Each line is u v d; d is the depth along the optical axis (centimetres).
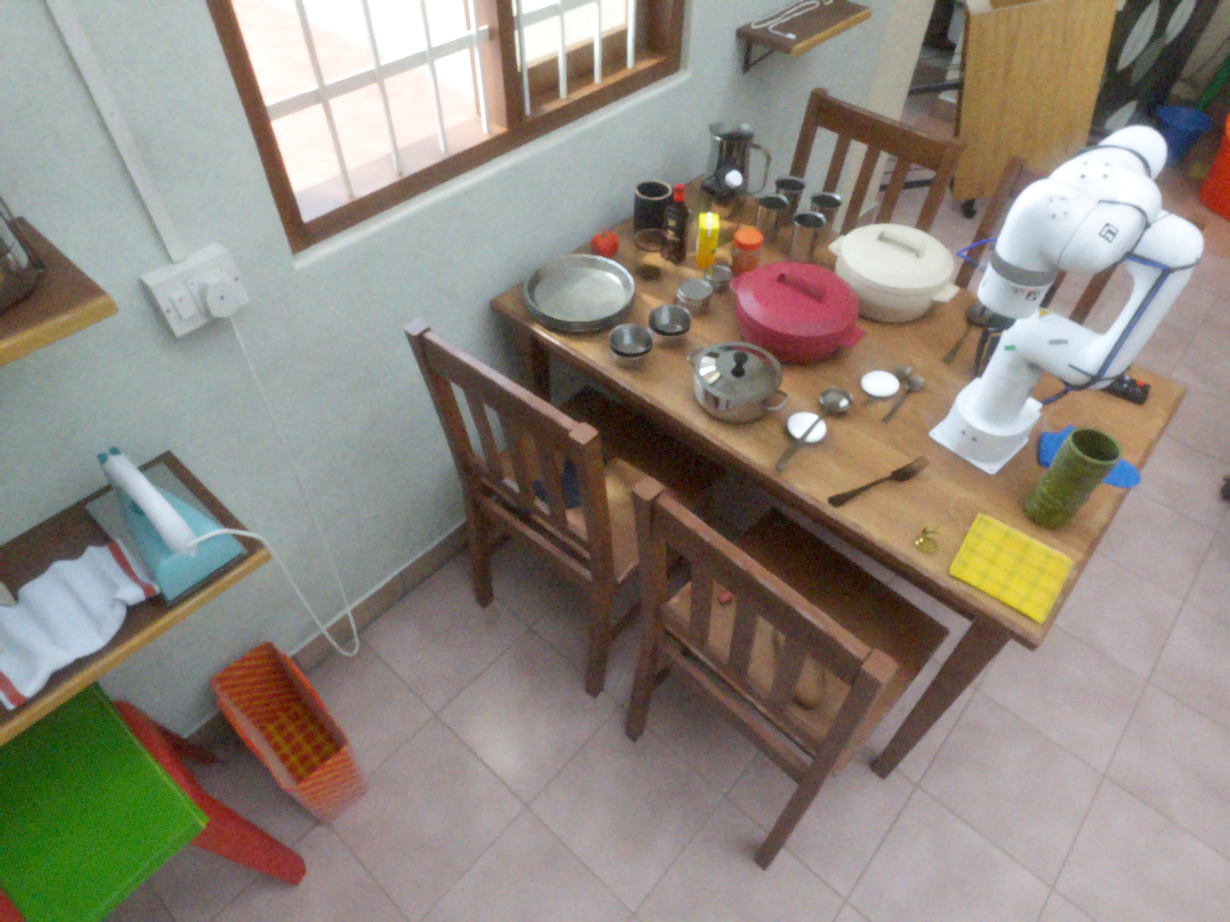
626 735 177.8
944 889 158.5
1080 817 168.4
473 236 154.2
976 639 125.3
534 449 175.6
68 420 112.0
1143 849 164.4
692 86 182.9
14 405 105.3
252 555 113.6
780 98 216.4
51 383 107.5
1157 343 276.2
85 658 102.3
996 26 271.8
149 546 104.5
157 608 107.4
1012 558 121.5
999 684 188.5
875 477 132.7
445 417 146.7
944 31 424.4
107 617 102.8
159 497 101.6
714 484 170.2
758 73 201.4
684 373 149.2
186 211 109.2
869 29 234.9
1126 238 83.9
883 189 331.2
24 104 89.1
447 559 209.9
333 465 157.9
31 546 113.8
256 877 157.2
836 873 160.0
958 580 119.3
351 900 154.8
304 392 142.3
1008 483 132.5
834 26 186.1
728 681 139.7
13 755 127.4
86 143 95.7
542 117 155.9
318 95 121.3
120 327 110.7
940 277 153.7
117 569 108.2
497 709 181.6
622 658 190.9
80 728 130.5
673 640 194.5
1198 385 261.9
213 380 126.6
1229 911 157.0
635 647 193.0
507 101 146.9
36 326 80.7
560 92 159.9
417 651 191.0
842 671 96.5
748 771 173.4
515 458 140.2
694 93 184.9
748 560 101.1
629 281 161.4
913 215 329.2
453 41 134.6
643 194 176.1
